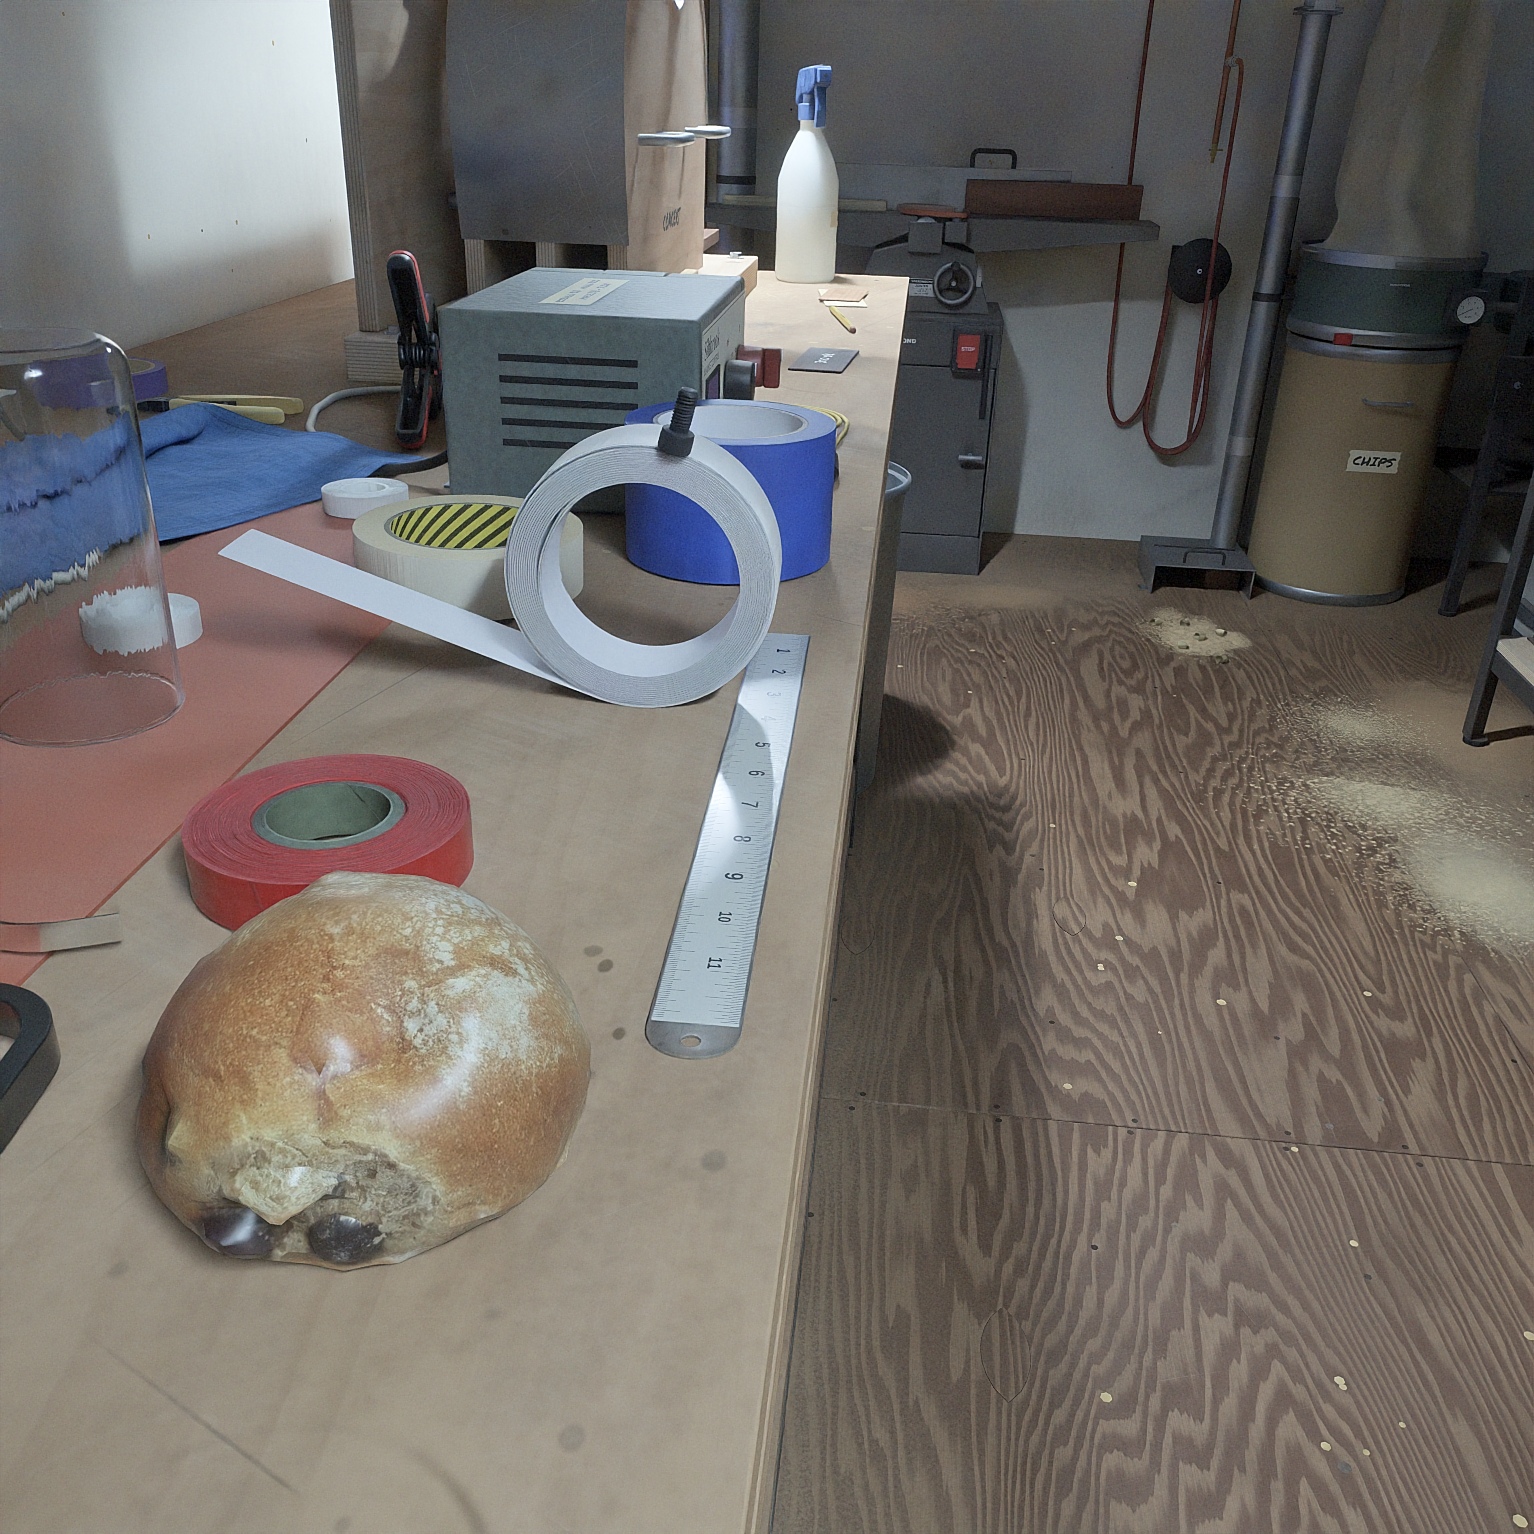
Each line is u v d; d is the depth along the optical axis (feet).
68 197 3.880
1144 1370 4.445
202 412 3.152
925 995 6.257
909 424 11.248
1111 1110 5.583
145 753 1.700
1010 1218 5.029
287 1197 0.916
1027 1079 5.743
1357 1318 4.661
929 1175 5.217
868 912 6.875
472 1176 0.962
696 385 2.569
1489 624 11.008
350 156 3.662
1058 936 6.729
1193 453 12.417
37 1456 0.844
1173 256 11.422
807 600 2.298
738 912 1.415
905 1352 4.481
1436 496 12.345
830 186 5.886
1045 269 11.892
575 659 1.856
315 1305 0.953
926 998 6.236
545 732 1.803
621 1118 1.135
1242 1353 4.517
